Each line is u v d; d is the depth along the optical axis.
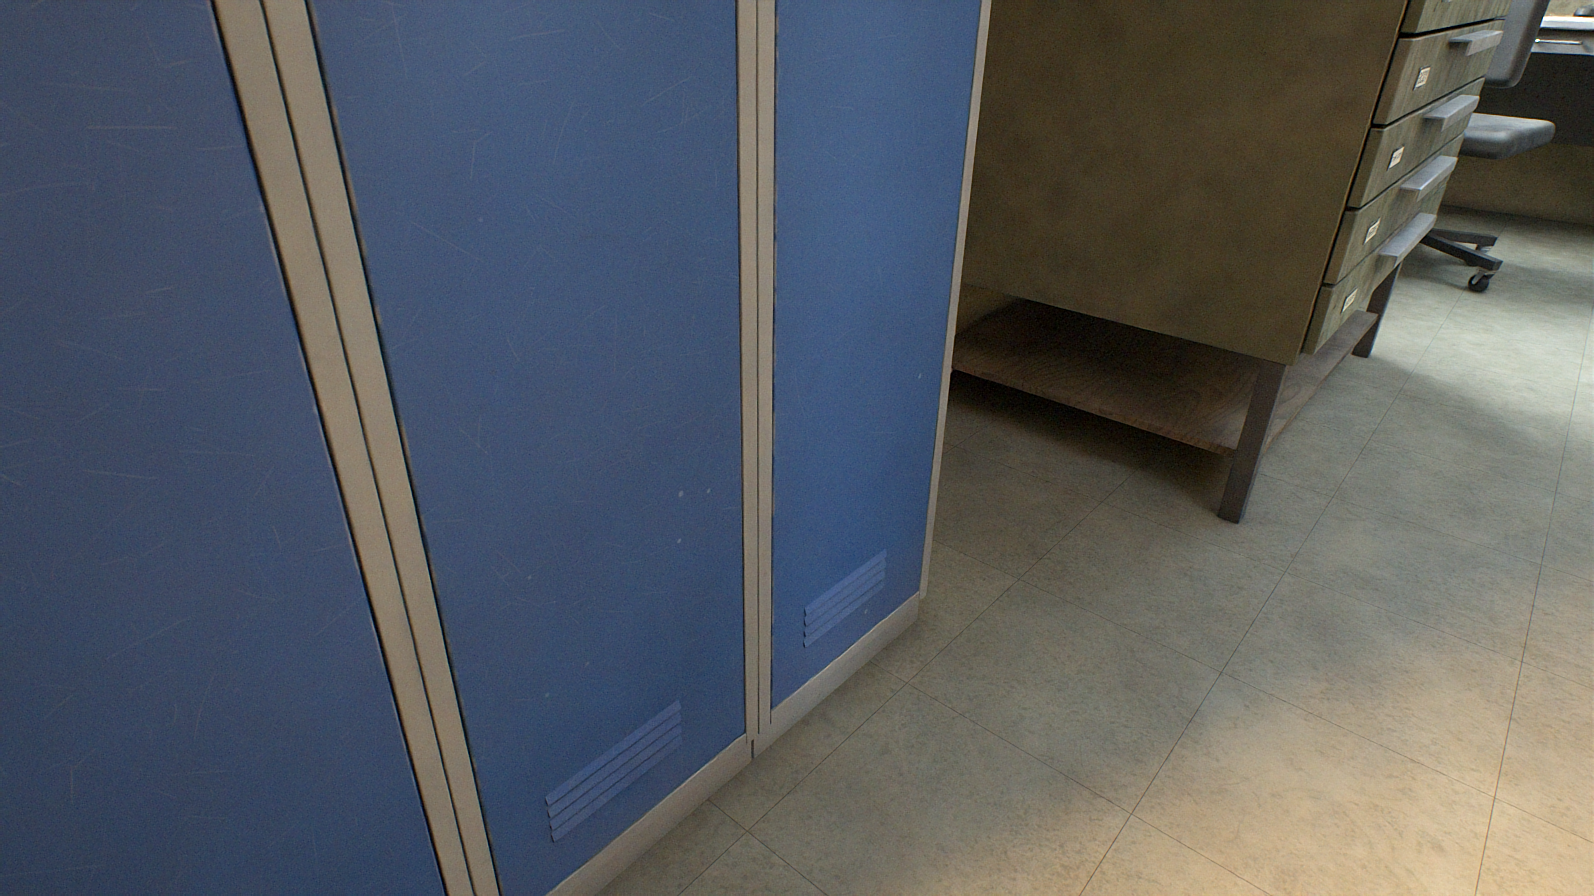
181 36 0.406
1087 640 1.242
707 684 0.903
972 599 1.319
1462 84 1.642
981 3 0.884
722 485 0.816
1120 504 1.563
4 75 0.365
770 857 0.930
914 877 0.912
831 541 1.000
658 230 0.659
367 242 0.500
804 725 1.094
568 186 0.588
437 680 0.638
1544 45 2.781
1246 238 1.347
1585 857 0.945
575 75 0.565
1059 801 0.999
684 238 0.682
